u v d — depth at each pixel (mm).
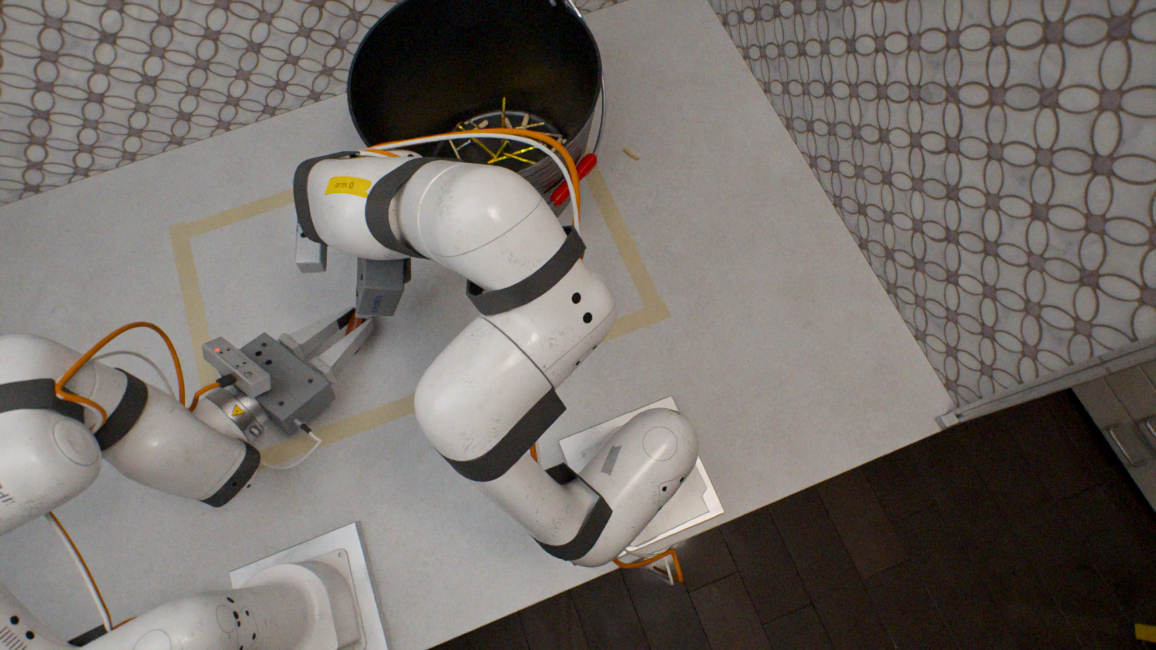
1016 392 705
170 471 599
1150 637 1407
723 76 1040
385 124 858
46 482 455
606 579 1536
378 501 826
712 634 1489
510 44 908
